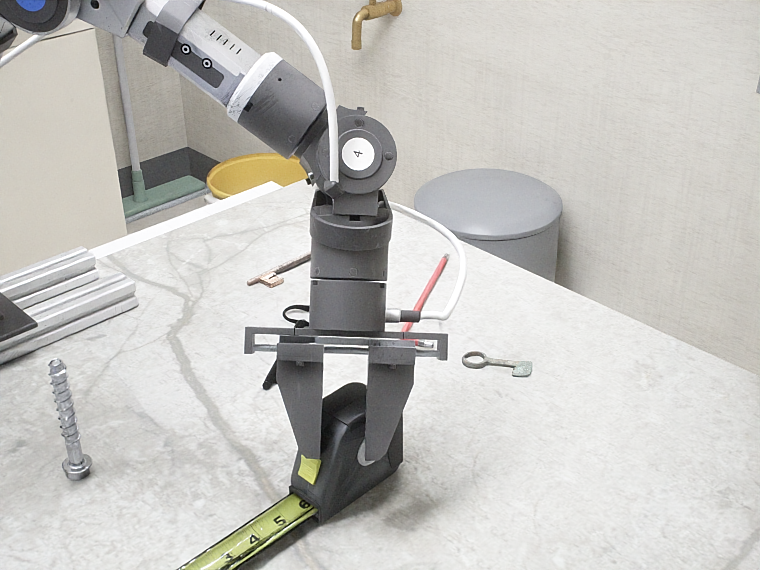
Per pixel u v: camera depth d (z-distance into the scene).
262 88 0.721
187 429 0.874
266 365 0.955
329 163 0.723
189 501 0.797
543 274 1.947
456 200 1.926
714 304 1.882
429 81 2.214
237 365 0.956
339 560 0.742
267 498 0.799
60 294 1.071
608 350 0.971
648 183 1.891
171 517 0.782
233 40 0.745
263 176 2.656
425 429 0.871
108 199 2.318
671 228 1.890
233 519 0.779
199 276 1.101
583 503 0.791
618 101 1.873
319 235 0.731
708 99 1.737
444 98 2.200
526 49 1.986
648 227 1.928
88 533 0.768
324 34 2.415
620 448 0.847
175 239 1.175
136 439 0.863
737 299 1.842
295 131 0.727
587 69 1.898
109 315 1.026
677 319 1.957
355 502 0.794
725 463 0.829
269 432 0.870
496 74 2.066
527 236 1.869
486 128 2.141
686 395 0.909
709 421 0.877
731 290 1.844
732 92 1.700
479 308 1.039
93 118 2.214
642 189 1.906
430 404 0.901
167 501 0.797
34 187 2.175
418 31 2.183
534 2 1.931
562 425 0.874
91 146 2.236
